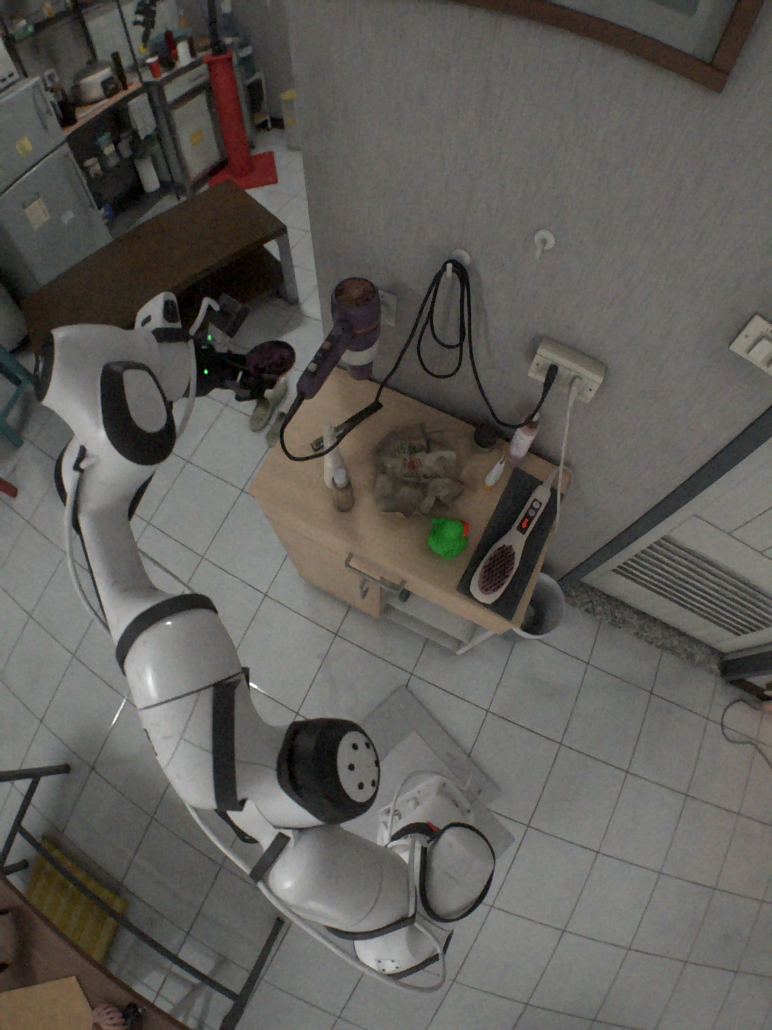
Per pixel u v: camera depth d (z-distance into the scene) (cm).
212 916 119.0
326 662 153.9
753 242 41.0
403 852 63.3
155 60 171.0
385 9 37.8
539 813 135.4
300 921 35.2
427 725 145.6
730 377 58.3
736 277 45.9
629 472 89.5
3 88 119.8
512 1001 109.1
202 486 177.3
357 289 72.6
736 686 149.0
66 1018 51.9
